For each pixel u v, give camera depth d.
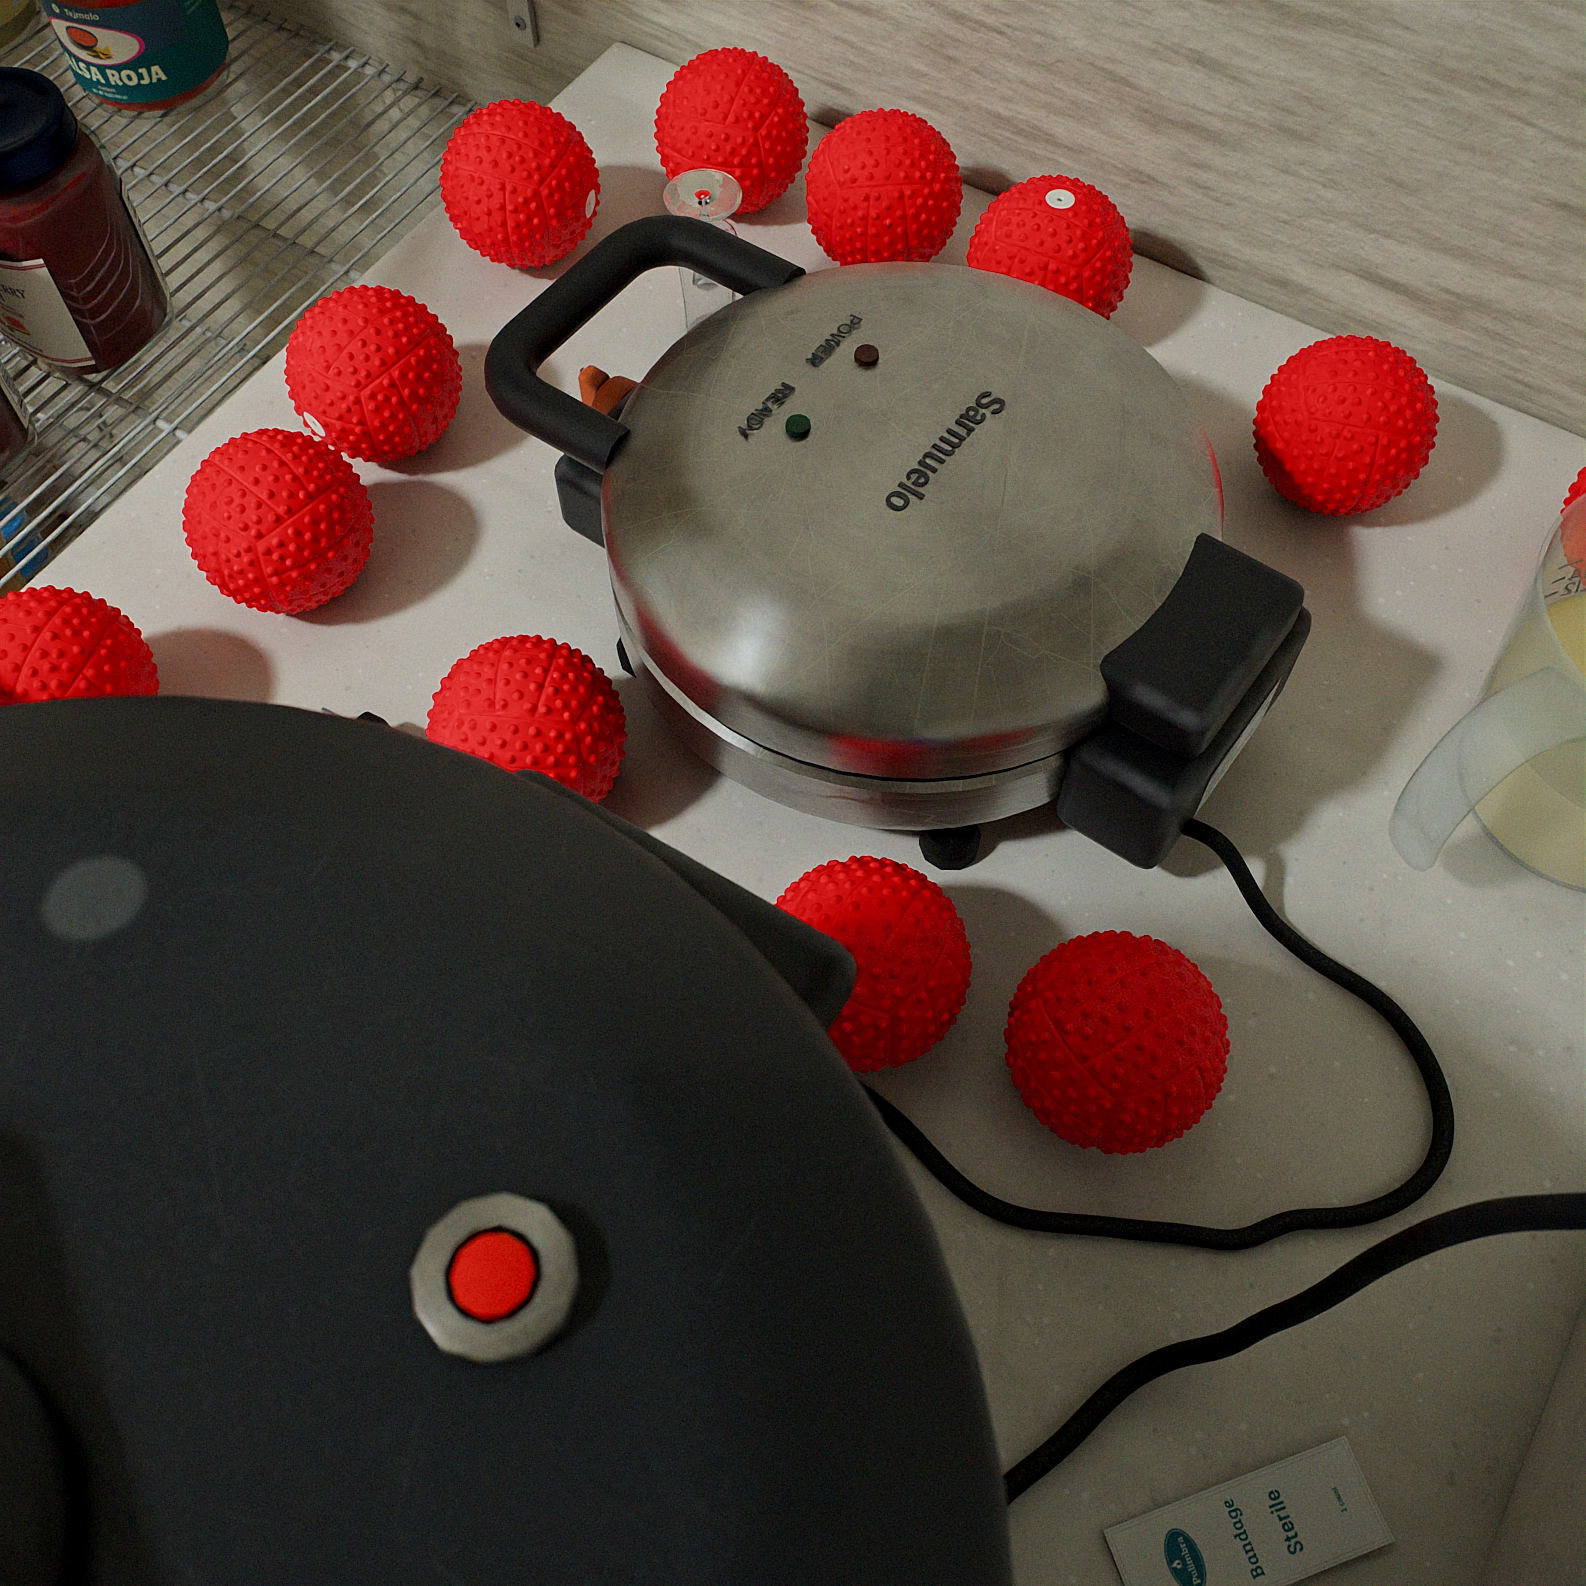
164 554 0.647
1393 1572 0.461
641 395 0.568
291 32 0.933
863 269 0.593
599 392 0.630
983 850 0.579
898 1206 0.236
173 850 0.245
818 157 0.684
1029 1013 0.492
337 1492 0.196
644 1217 0.217
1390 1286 0.501
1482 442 0.675
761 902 0.333
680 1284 0.213
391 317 0.622
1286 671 0.559
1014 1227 0.511
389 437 0.634
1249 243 0.699
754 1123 0.233
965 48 0.704
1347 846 0.579
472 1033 0.230
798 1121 0.237
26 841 0.246
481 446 0.676
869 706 0.502
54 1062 0.224
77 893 0.241
